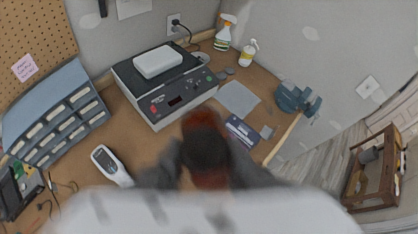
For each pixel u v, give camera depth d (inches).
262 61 32.27
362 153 57.37
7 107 10.09
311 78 26.42
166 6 21.30
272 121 25.70
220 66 30.42
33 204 11.76
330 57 21.10
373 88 17.35
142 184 2.63
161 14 22.06
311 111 23.11
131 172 18.37
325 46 20.58
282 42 26.13
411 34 6.76
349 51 17.77
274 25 24.83
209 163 3.85
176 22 24.41
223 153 3.86
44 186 13.65
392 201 24.79
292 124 26.15
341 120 25.96
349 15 13.99
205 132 3.97
